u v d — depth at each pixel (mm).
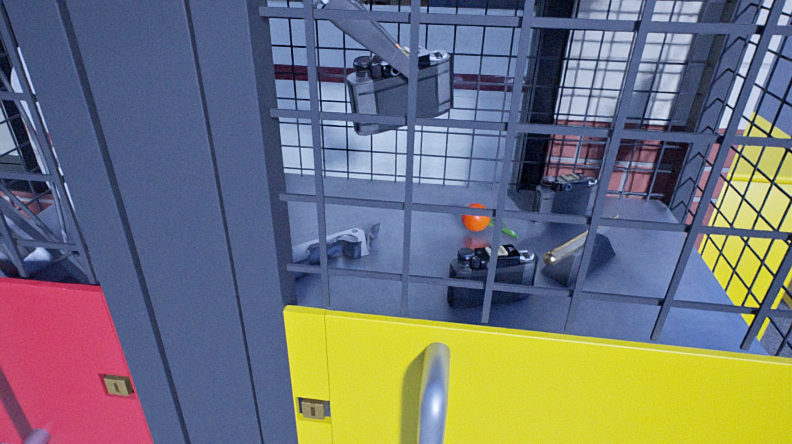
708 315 727
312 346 338
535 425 347
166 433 408
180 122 271
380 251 853
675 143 1008
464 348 321
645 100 975
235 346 351
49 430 427
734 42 844
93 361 375
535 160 1085
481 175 1348
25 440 417
